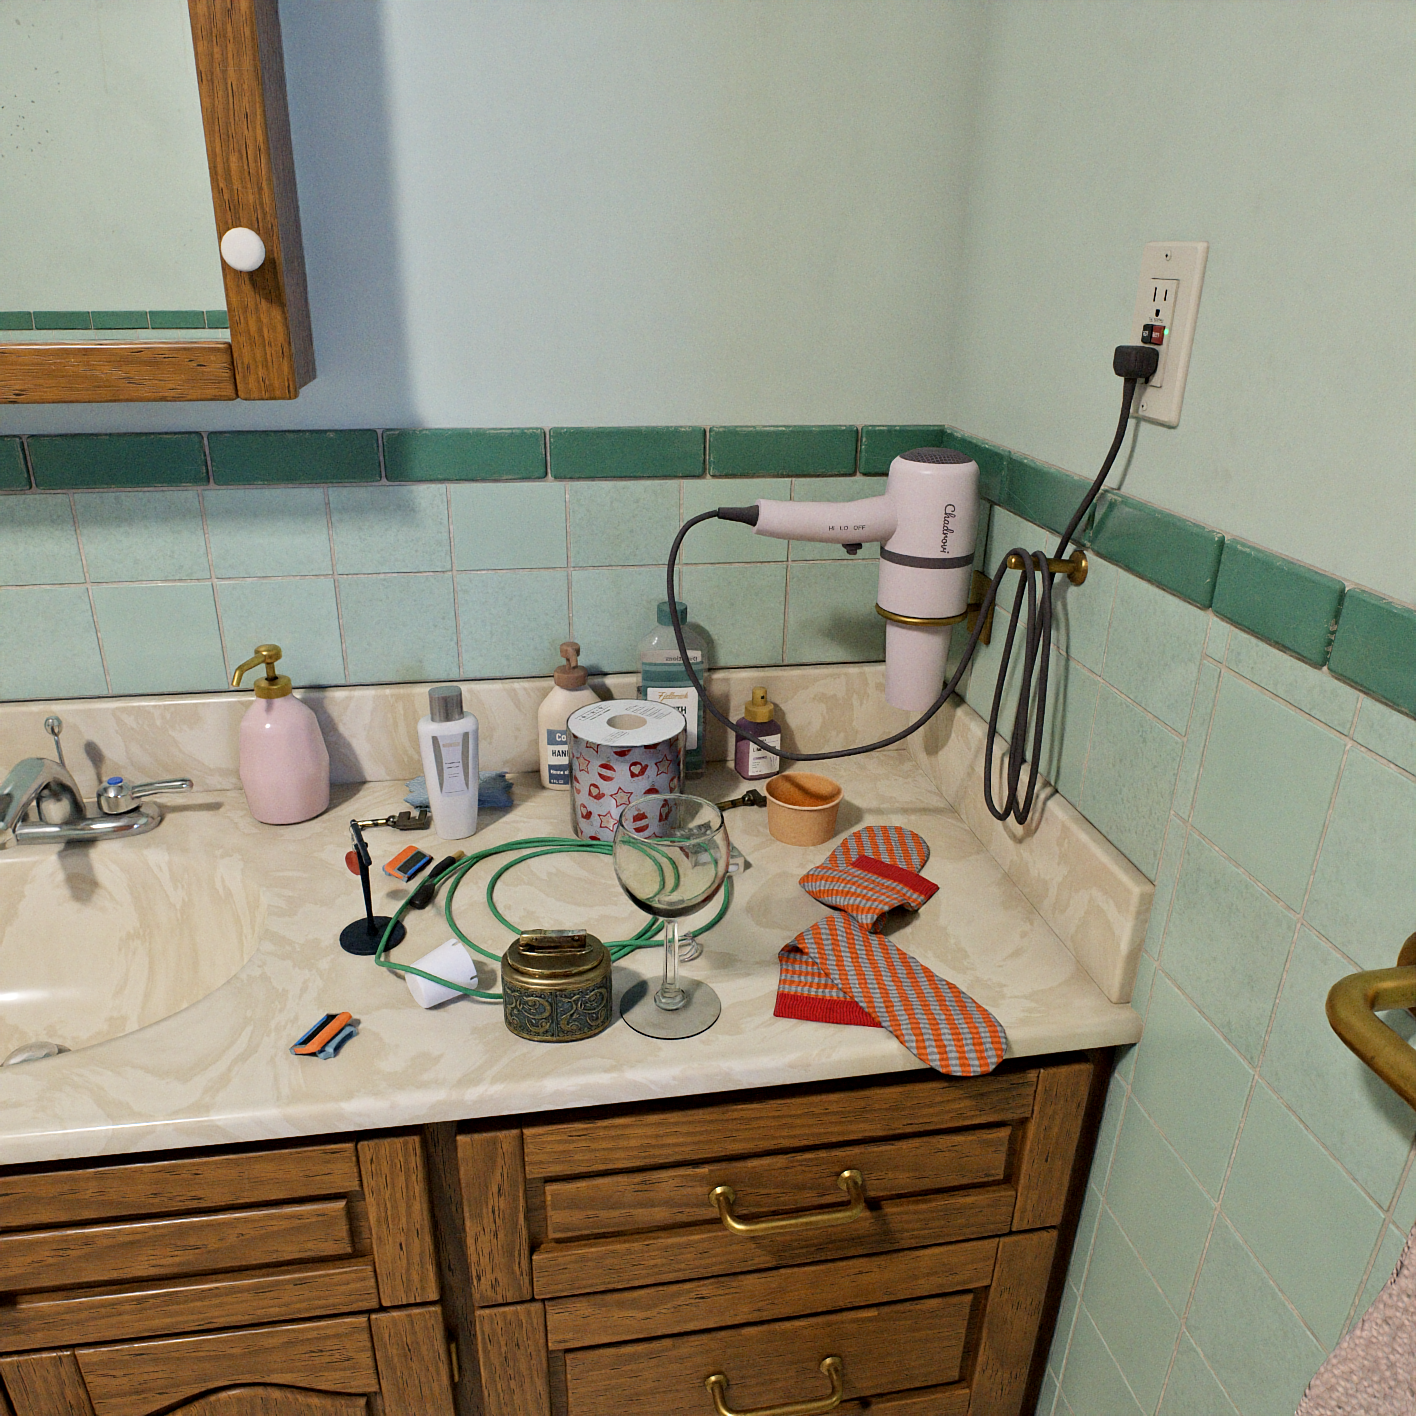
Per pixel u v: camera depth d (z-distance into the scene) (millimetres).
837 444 1055
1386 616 527
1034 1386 966
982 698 1014
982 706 1014
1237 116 628
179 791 992
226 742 1053
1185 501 702
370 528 1012
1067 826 839
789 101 940
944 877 948
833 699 1151
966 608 975
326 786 1030
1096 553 796
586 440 1012
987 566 987
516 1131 722
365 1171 711
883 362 1044
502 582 1055
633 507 1049
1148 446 740
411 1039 739
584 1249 775
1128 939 764
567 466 1018
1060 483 839
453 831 987
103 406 939
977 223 985
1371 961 552
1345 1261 578
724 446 1037
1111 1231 824
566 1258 773
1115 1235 818
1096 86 775
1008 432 948
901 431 1061
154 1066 708
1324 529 581
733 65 922
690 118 932
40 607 987
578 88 908
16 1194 671
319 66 869
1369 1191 559
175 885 960
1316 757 586
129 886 965
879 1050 738
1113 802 795
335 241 921
